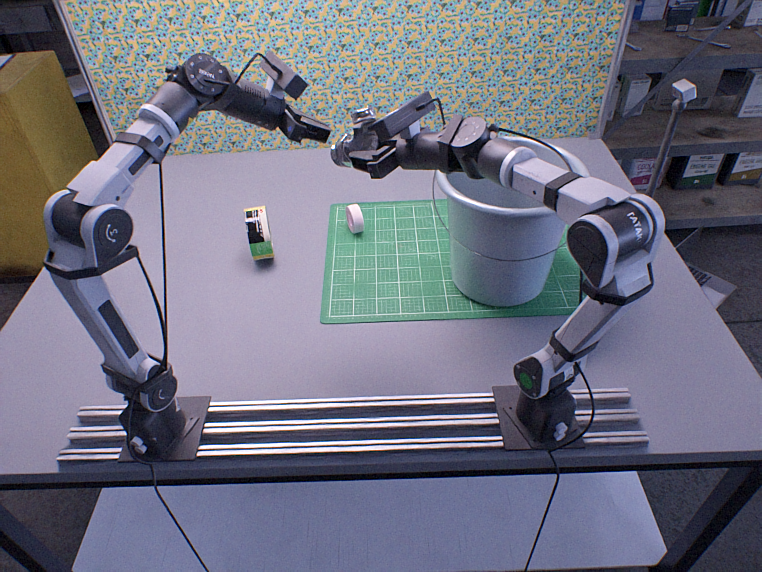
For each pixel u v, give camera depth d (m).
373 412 0.979
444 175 1.044
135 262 1.331
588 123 1.670
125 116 1.640
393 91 1.598
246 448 0.914
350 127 1.672
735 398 0.967
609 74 1.563
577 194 0.631
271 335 1.130
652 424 0.936
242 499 1.500
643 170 2.626
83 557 1.400
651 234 0.621
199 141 1.698
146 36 1.488
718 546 1.574
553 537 1.387
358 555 1.376
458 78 1.574
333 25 1.475
